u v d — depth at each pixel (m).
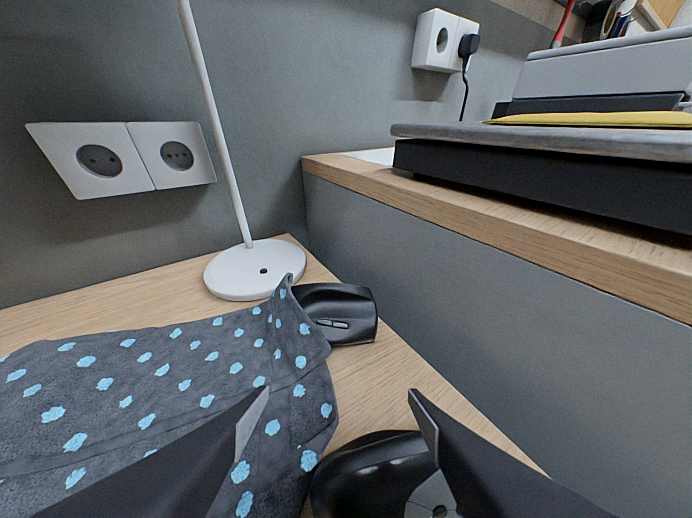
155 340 0.258
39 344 0.231
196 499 0.055
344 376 0.232
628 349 0.147
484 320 0.226
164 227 0.376
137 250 0.370
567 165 0.164
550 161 0.171
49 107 0.259
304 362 0.221
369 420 0.199
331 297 0.255
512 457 0.062
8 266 0.299
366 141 0.523
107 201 0.322
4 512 0.146
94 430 0.185
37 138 0.240
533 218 0.181
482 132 0.196
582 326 0.163
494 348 0.227
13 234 0.288
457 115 0.661
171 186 0.323
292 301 0.235
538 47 0.729
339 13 0.375
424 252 0.262
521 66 0.725
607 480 0.182
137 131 0.279
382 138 0.545
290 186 0.469
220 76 0.328
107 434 0.183
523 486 0.053
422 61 0.473
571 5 0.644
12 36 0.228
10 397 0.189
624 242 0.148
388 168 0.346
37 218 0.293
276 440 0.183
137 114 0.299
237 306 0.315
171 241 0.392
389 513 0.117
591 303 0.155
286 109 0.397
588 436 0.183
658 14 1.140
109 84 0.275
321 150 0.470
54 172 0.283
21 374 0.203
